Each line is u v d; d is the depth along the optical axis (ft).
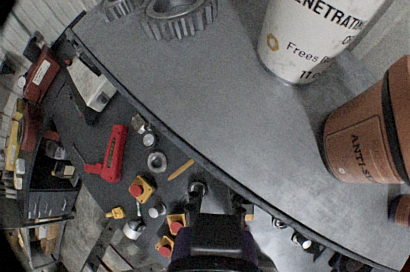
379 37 0.383
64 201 3.001
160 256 1.365
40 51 1.314
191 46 0.453
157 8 0.449
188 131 0.390
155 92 0.413
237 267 0.233
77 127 1.690
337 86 0.437
